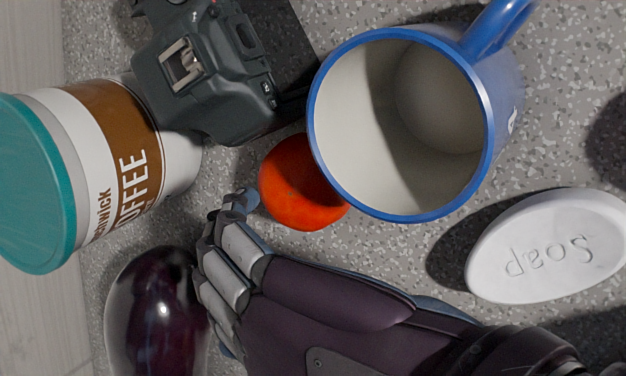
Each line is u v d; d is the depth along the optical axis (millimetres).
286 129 359
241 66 266
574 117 272
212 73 264
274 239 394
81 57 432
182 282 391
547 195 279
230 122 289
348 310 176
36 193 299
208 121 291
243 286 205
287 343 186
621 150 266
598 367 307
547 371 143
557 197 270
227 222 211
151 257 395
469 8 280
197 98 271
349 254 367
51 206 295
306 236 379
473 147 298
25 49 412
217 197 407
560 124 277
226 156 390
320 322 182
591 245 261
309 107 234
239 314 201
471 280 294
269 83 285
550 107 277
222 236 211
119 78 367
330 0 316
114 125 328
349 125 264
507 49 267
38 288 491
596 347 304
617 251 252
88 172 305
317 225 317
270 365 198
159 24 288
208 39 265
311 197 307
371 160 268
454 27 241
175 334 382
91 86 342
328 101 244
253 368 207
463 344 160
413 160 289
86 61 430
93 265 514
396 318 171
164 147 360
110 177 320
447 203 220
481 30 202
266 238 397
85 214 309
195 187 414
